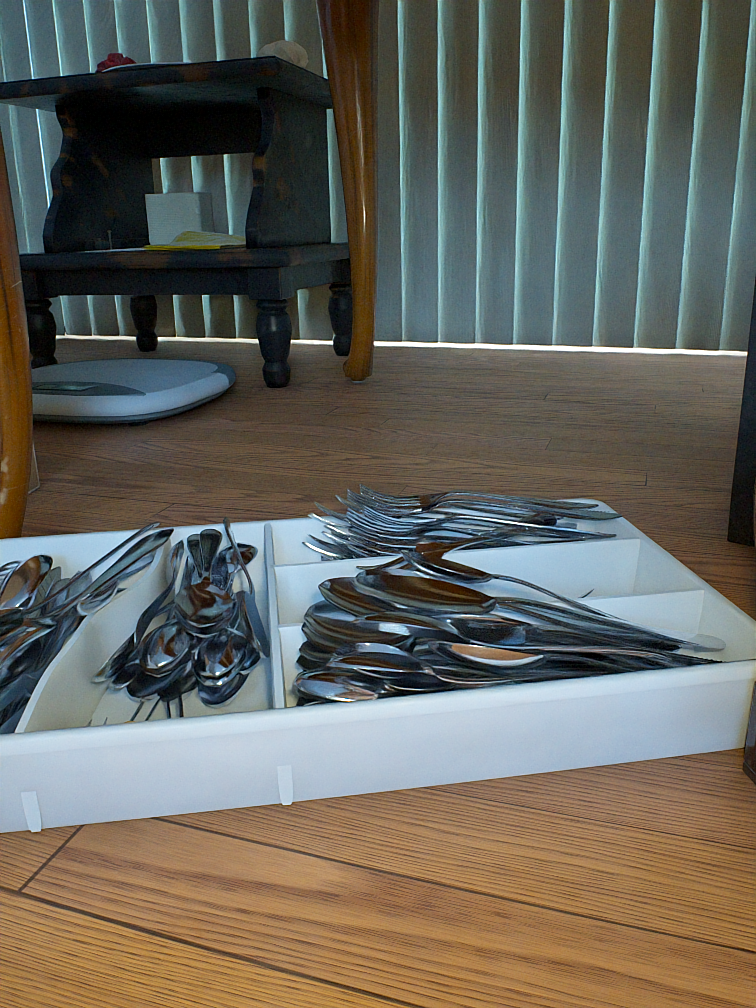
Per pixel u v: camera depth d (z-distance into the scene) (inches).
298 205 58.09
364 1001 11.11
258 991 11.29
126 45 70.89
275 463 36.71
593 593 21.90
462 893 12.91
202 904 12.80
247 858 13.74
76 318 80.88
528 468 35.12
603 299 64.99
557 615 17.05
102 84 50.89
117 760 14.09
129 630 19.28
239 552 21.53
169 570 20.93
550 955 11.75
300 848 13.94
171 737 13.98
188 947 12.02
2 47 75.02
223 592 18.48
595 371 57.17
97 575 23.02
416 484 33.31
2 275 22.21
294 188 57.19
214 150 64.76
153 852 13.90
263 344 52.78
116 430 43.47
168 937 12.19
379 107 65.73
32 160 77.01
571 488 32.38
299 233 58.63
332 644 16.78
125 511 30.91
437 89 63.86
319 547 23.77
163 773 14.34
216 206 72.60
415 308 69.87
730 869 13.21
